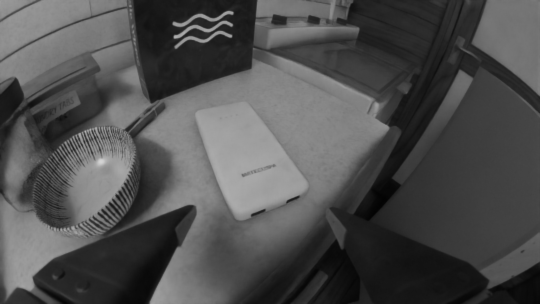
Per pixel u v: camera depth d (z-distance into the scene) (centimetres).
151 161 18.2
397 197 67.4
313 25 56.3
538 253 17.3
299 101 29.7
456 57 63.0
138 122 20.4
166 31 20.9
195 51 26.0
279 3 55.2
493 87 29.0
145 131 21.2
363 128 27.0
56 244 9.8
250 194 15.4
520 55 39.7
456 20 54.5
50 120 15.7
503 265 21.4
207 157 19.7
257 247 14.0
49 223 8.2
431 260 5.4
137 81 29.8
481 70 32.8
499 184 25.2
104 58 29.5
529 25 29.8
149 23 18.6
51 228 7.5
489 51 50.8
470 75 62.1
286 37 49.4
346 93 39.2
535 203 15.4
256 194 15.5
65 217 10.8
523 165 19.7
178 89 27.5
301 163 20.7
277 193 15.8
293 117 26.5
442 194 43.5
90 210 12.7
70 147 13.1
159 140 20.4
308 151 22.1
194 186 17.0
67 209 11.5
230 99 27.9
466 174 36.0
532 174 17.2
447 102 76.2
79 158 14.2
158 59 22.4
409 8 66.9
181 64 25.5
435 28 63.7
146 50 20.4
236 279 12.1
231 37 29.1
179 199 15.9
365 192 15.3
